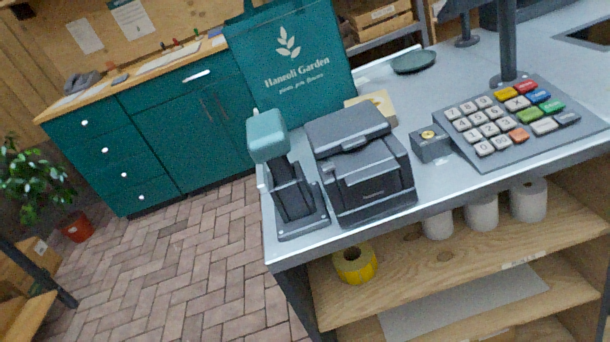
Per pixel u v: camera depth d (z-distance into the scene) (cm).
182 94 221.5
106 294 209.2
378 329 93.7
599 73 71.5
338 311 76.3
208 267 198.1
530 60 84.9
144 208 259.9
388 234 88.8
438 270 76.1
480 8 107.1
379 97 88.7
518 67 84.1
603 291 81.5
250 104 230.9
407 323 91.8
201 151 243.1
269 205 73.4
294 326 149.9
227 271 191.0
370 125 59.3
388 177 55.8
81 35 246.9
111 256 240.4
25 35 244.6
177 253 217.9
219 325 163.6
